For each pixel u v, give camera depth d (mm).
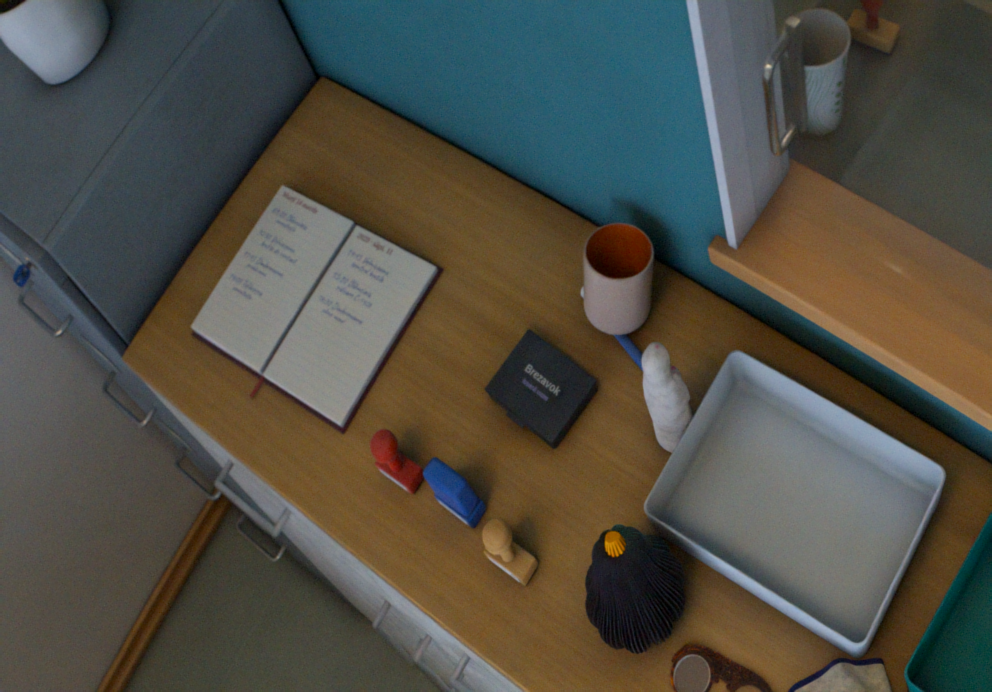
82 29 1192
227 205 1369
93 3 1197
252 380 1287
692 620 1174
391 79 1326
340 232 1322
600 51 1029
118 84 1219
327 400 1259
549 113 1178
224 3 1242
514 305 1292
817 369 1249
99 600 2014
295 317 1297
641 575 1087
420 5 1140
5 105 1234
